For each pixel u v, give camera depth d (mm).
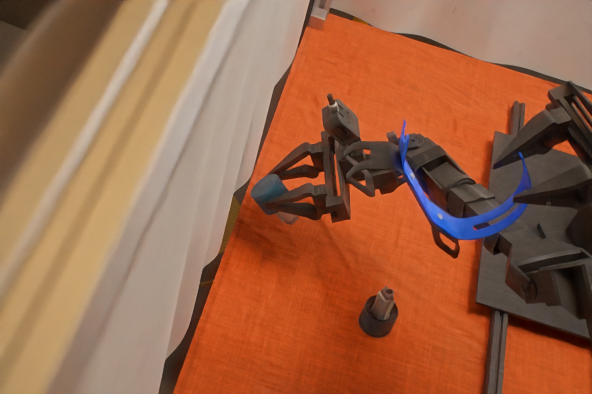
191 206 800
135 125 259
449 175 1291
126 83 279
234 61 924
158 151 255
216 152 1023
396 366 1346
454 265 1492
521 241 1174
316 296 1402
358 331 1374
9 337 217
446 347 1384
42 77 299
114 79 270
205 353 1303
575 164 1662
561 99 1075
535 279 1099
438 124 1709
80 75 269
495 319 1408
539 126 1054
